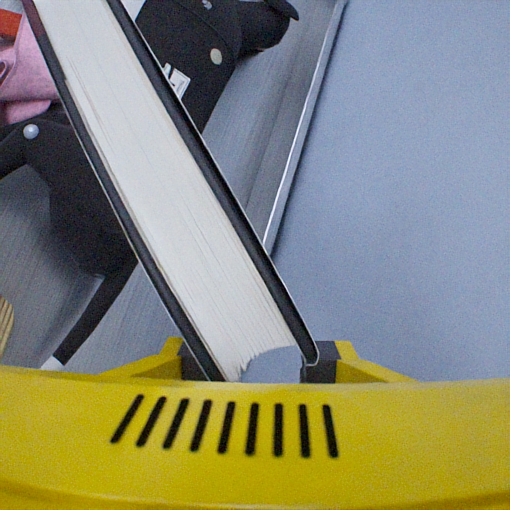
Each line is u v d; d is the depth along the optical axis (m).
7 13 0.413
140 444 0.063
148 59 0.106
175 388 0.082
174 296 0.107
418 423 0.070
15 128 0.372
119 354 0.485
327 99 0.654
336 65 0.681
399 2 0.612
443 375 0.319
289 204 0.608
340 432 0.068
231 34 0.492
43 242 0.452
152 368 0.109
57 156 0.374
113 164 0.109
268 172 0.605
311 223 0.547
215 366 0.108
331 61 0.702
